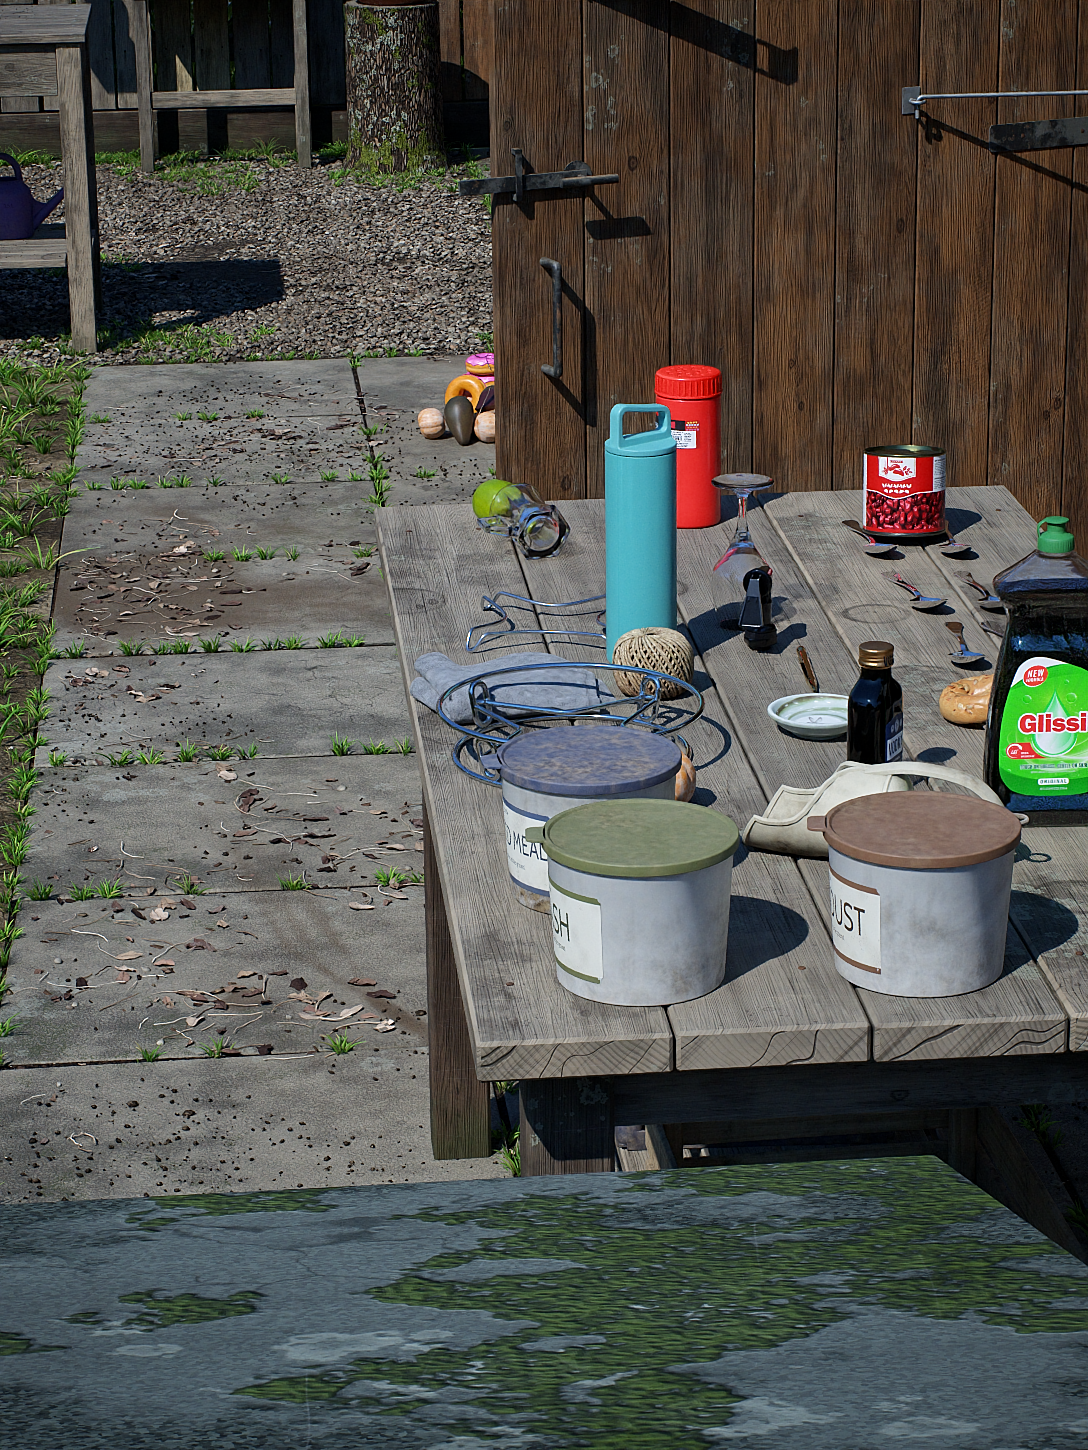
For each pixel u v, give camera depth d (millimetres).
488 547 3982
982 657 3508
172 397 8187
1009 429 5613
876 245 5411
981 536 4001
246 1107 4422
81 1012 4718
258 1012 4708
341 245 9986
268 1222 1113
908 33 5330
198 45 11412
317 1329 934
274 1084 4487
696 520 4041
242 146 11527
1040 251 5544
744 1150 3726
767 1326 914
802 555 3935
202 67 11436
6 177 8905
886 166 5379
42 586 6673
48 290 9409
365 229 10247
